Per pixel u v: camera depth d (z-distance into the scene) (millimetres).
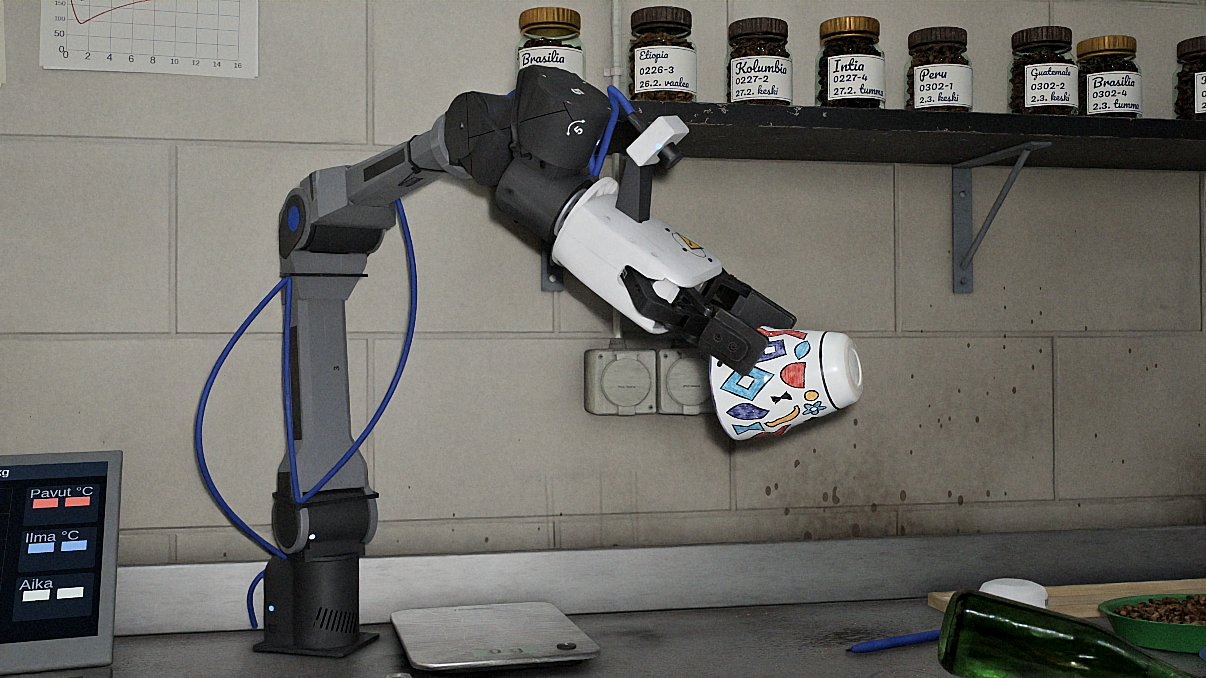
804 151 1301
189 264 1240
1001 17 1420
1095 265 1439
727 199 1352
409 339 1089
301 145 1264
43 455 1120
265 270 1255
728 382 828
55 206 1216
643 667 1078
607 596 1292
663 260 825
